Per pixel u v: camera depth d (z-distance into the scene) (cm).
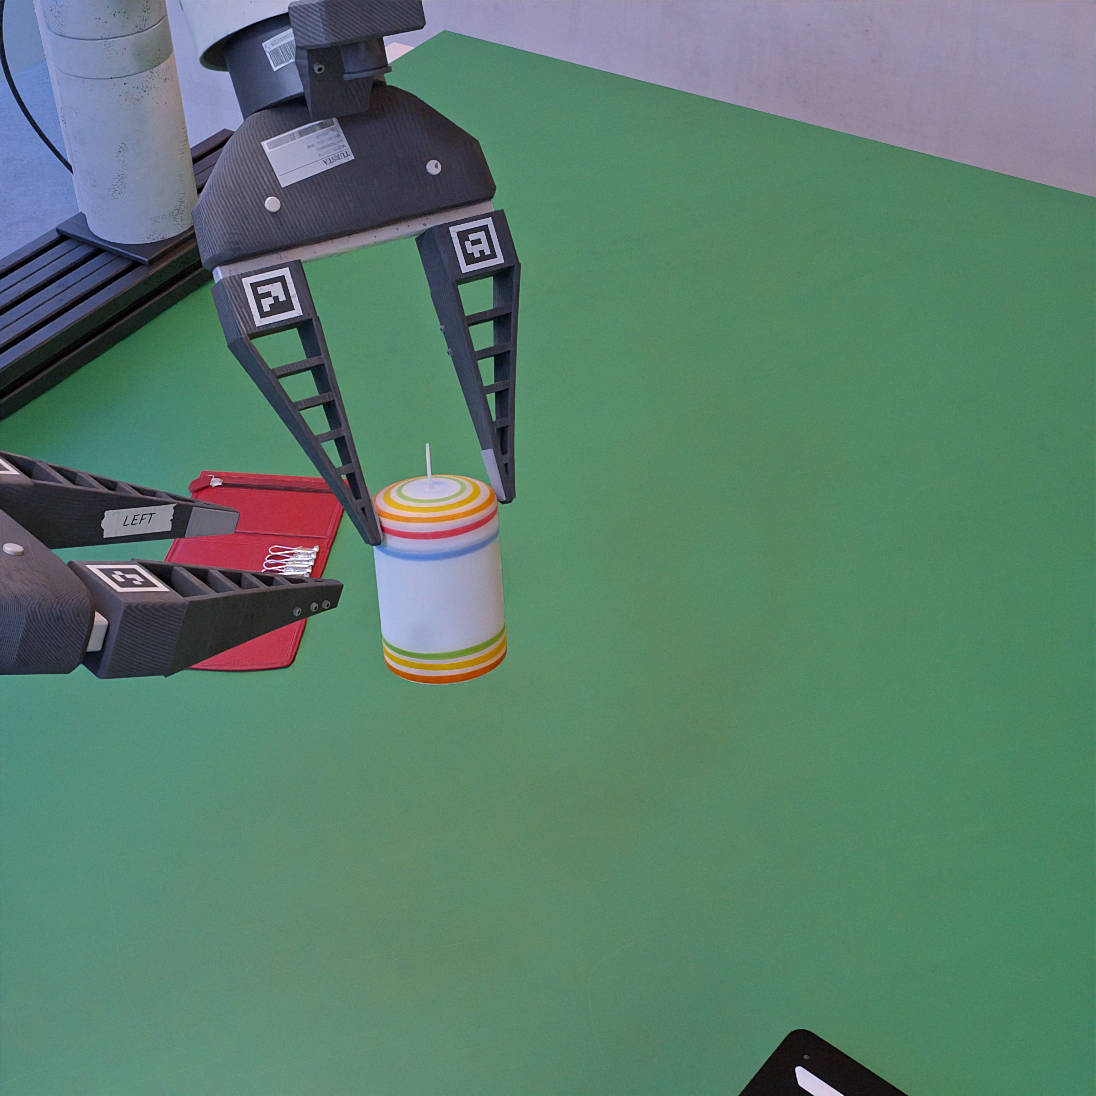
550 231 139.8
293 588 52.8
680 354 125.2
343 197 59.5
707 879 86.7
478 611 62.6
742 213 142.0
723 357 124.8
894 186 145.6
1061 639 100.7
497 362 63.9
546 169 148.5
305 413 119.5
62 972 82.5
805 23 192.4
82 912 85.3
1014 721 95.4
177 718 96.0
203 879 86.9
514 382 62.7
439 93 160.9
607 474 113.7
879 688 97.5
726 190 145.2
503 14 215.1
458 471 114.1
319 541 108.0
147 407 120.2
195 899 85.9
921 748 93.8
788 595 103.9
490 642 63.5
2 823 90.0
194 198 131.4
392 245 138.2
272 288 58.8
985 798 90.9
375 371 123.7
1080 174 184.7
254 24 58.1
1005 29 179.8
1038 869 87.1
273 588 51.8
